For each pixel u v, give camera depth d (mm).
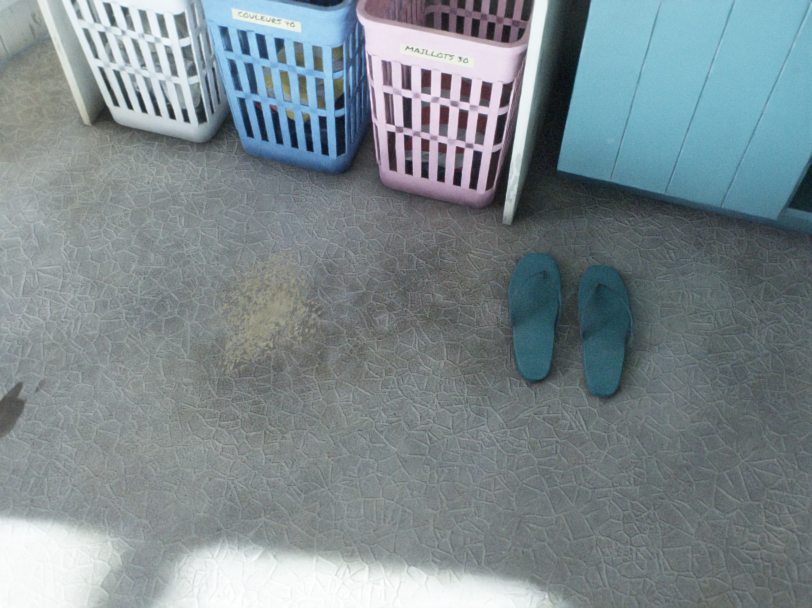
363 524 1295
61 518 1295
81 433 1377
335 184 1693
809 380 1446
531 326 1487
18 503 1308
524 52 1408
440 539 1283
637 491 1329
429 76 1721
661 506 1316
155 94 1667
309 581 1245
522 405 1414
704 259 1594
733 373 1453
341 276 1563
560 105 1830
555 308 1510
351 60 1509
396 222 1638
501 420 1398
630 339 1461
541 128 1770
